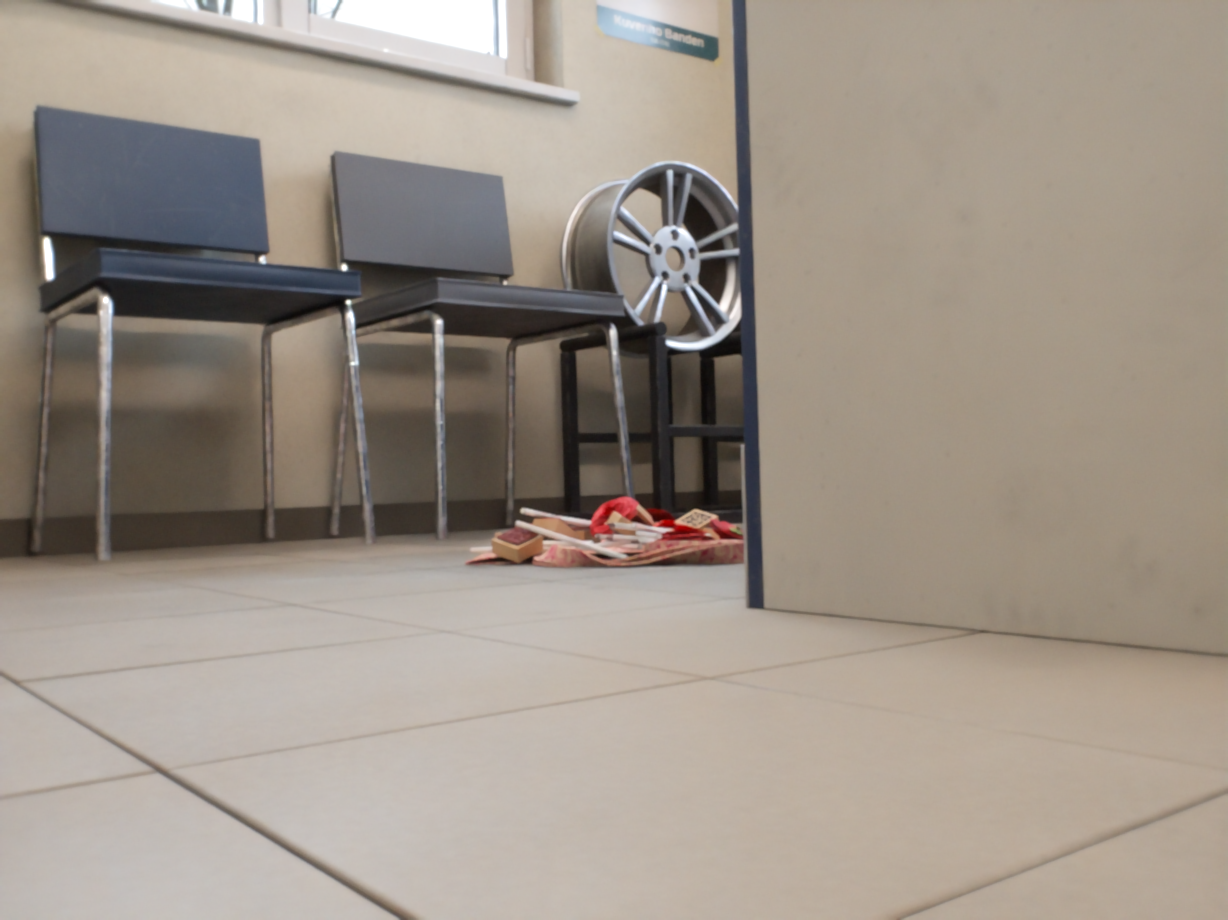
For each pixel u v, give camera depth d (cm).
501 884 33.9
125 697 66.7
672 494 303.1
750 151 100.6
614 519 176.2
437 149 273.5
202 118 240.7
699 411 320.1
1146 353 73.0
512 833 38.8
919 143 86.4
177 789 45.8
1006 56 80.5
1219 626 69.7
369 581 140.1
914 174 86.8
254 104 247.4
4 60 218.8
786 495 97.7
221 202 233.0
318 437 254.0
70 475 223.7
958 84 83.7
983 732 51.5
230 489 242.2
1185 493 71.2
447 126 275.3
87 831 40.5
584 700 61.7
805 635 83.5
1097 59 75.3
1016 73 79.9
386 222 254.5
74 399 224.5
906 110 87.3
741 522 271.0
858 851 36.0
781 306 97.8
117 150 222.5
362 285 261.2
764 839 37.4
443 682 68.4
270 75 249.7
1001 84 80.9
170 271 186.1
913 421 87.3
